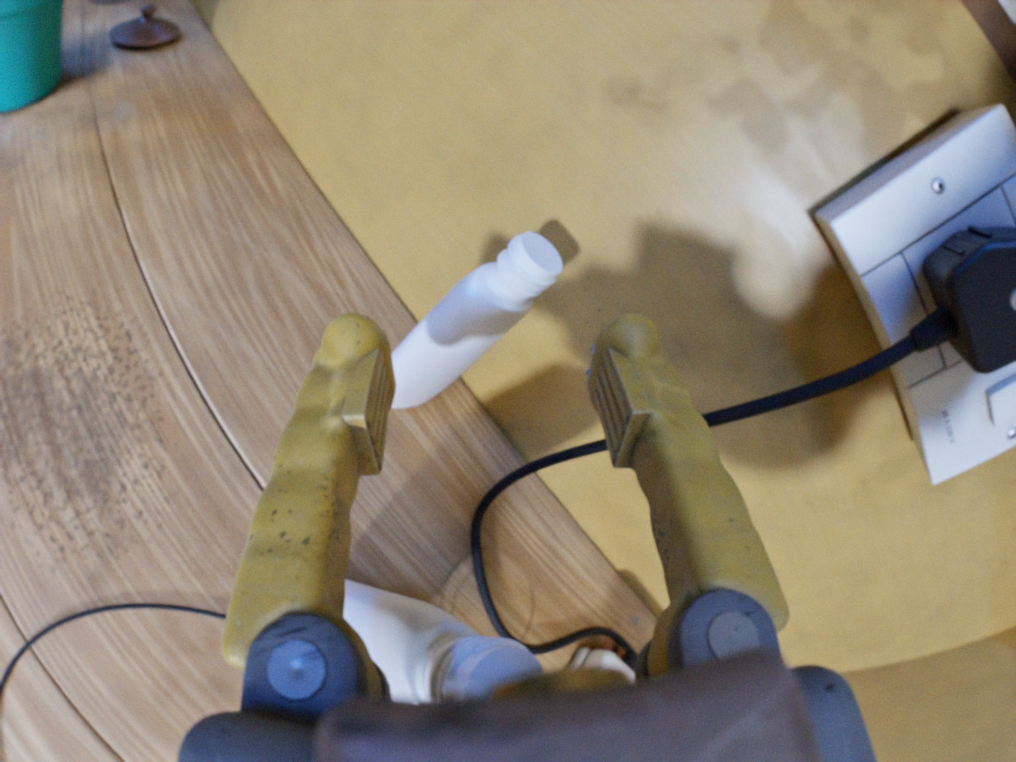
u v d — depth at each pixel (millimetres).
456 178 205
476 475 248
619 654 247
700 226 152
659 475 83
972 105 59
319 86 221
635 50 127
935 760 76
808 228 126
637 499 242
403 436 228
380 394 102
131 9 186
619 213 169
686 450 82
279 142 259
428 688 70
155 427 141
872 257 92
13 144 98
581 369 221
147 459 133
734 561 59
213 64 241
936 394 92
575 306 204
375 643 88
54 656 64
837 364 141
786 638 223
